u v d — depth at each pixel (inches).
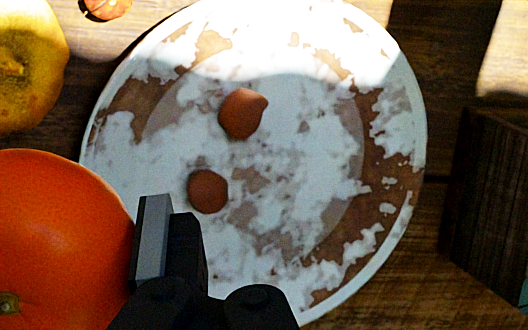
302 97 23.21
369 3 23.27
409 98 23.79
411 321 27.03
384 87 23.71
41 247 8.40
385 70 23.46
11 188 8.48
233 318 7.50
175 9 21.45
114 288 8.80
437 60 24.54
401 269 26.29
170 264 8.56
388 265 26.08
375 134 24.24
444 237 26.04
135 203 22.40
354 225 24.85
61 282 8.52
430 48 24.30
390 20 23.64
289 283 24.64
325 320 25.87
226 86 22.35
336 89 23.50
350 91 23.66
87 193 8.73
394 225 24.87
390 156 24.48
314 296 24.79
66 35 20.69
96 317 8.78
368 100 23.83
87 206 8.65
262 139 23.16
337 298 24.83
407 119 24.08
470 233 25.00
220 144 22.78
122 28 21.13
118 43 21.20
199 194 22.21
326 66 23.19
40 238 8.40
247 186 23.42
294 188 23.95
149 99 21.64
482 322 28.09
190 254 8.66
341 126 23.89
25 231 8.38
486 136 24.37
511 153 23.50
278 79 22.81
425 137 24.17
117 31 21.10
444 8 24.12
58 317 8.64
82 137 21.59
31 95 20.29
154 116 21.91
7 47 19.79
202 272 8.90
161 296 7.76
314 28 22.51
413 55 24.22
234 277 24.11
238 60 22.26
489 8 24.64
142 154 22.10
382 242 24.92
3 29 19.61
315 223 24.52
